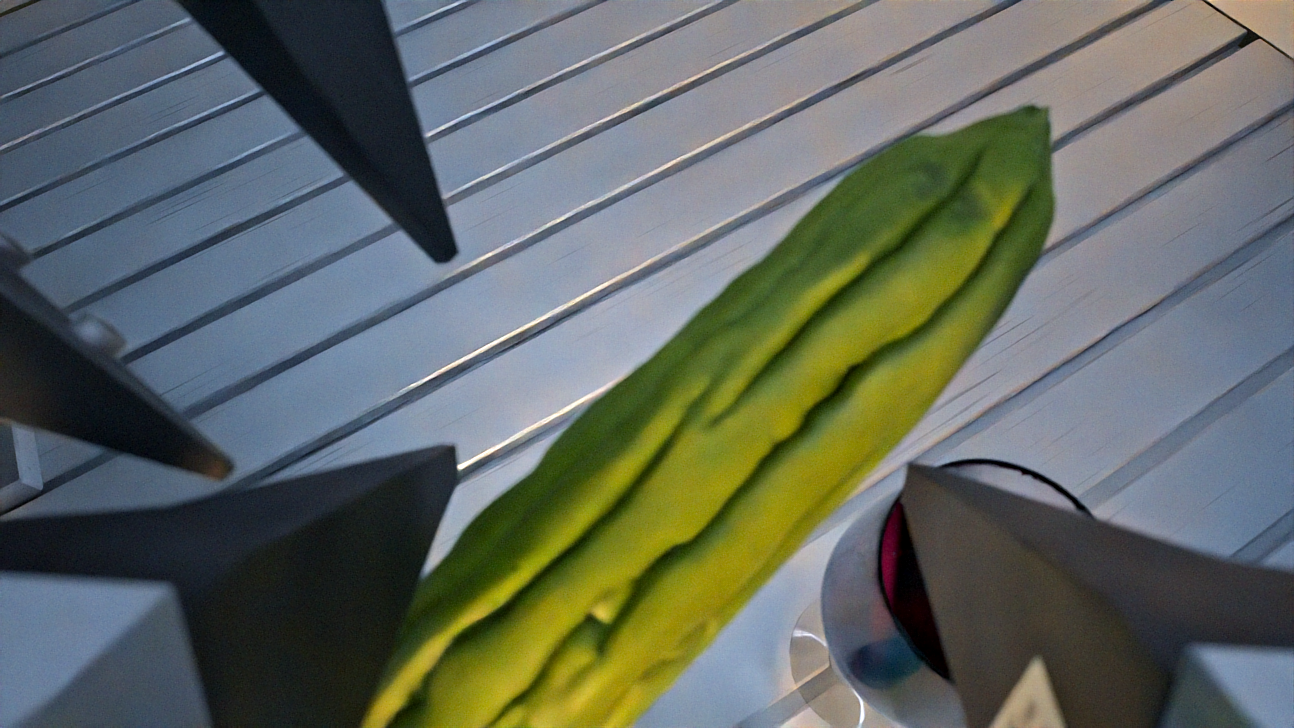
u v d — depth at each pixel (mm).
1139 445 377
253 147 527
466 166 502
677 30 550
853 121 495
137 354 458
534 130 513
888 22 538
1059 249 450
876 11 544
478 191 503
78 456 421
